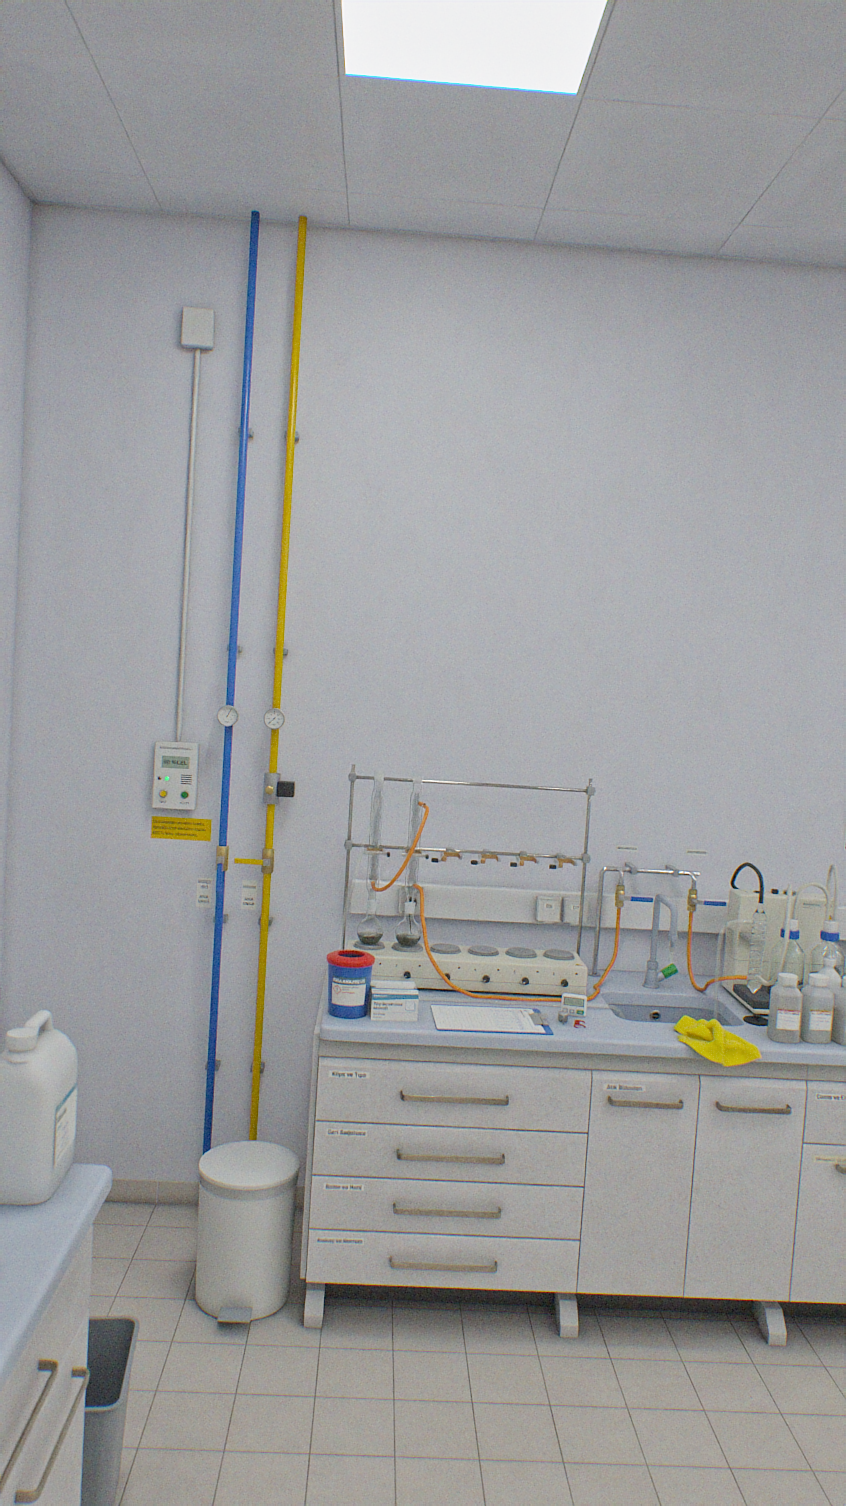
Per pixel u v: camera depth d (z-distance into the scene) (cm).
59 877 351.5
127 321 341.4
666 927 354.9
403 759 353.3
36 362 341.2
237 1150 310.3
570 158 289.1
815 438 351.7
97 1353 238.2
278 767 351.9
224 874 346.8
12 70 263.3
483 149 287.2
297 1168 305.0
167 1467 240.1
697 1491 242.9
